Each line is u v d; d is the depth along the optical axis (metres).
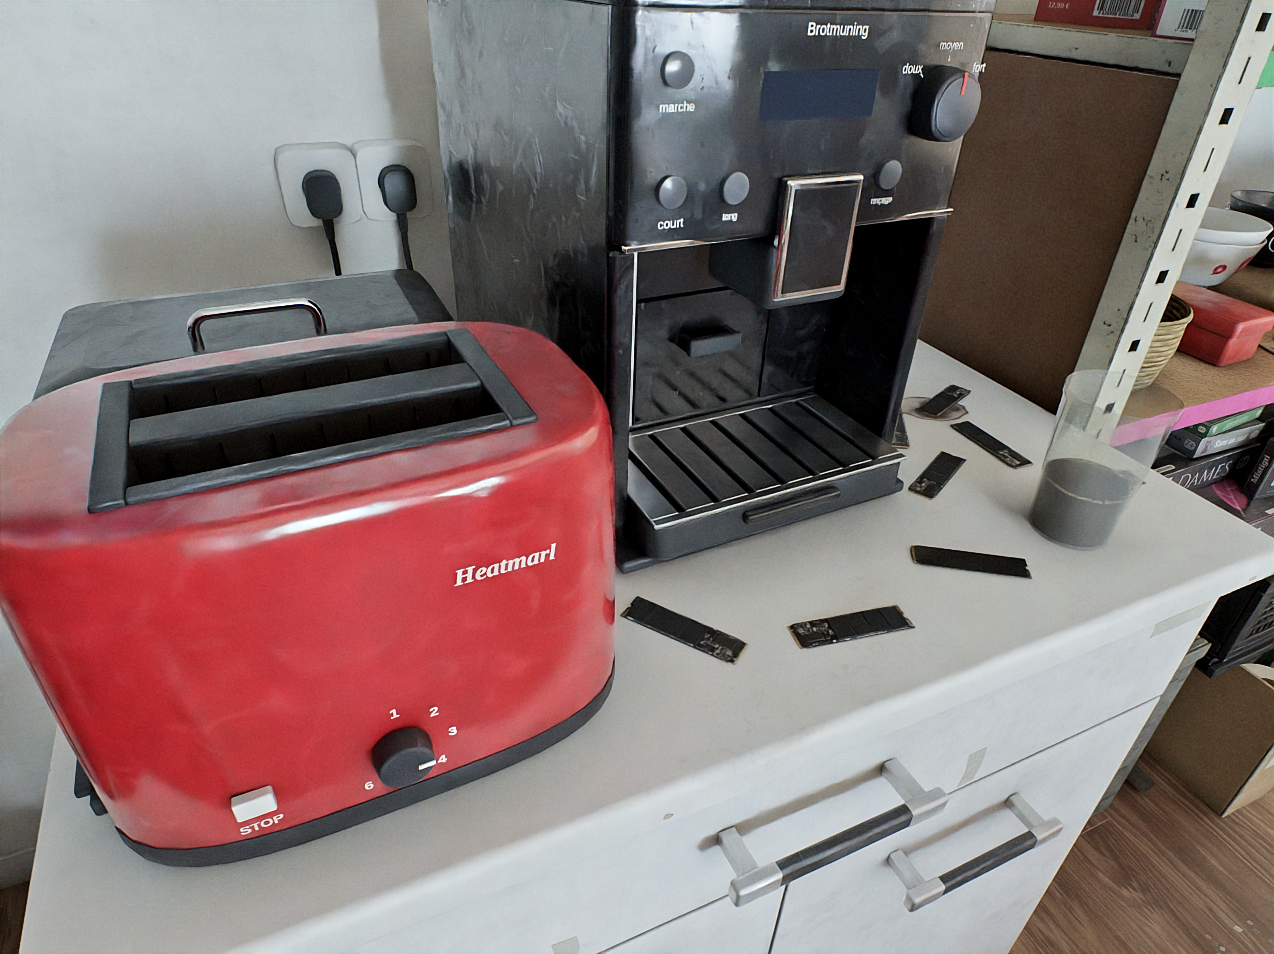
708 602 0.519
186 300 0.535
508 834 0.377
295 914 0.342
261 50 0.802
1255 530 0.607
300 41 0.812
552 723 0.400
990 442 0.700
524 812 0.387
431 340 0.397
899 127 0.456
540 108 0.466
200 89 0.798
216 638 0.286
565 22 0.410
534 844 0.376
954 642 0.495
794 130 0.426
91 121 0.774
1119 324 0.681
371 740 0.345
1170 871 1.286
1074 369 0.730
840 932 0.673
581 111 0.417
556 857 0.385
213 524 0.271
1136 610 0.530
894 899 0.687
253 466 0.295
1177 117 0.603
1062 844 0.817
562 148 0.450
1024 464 0.673
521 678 0.370
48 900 0.343
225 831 0.339
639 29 0.367
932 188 0.496
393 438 0.315
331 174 0.845
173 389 0.354
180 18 0.762
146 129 0.796
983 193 0.791
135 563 0.263
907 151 0.468
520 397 0.348
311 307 0.483
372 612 0.311
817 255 0.462
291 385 0.377
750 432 0.605
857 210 0.461
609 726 0.433
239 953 0.329
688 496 0.530
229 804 0.331
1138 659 0.636
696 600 0.520
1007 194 0.766
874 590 0.534
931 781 0.586
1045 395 0.775
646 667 0.469
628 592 0.524
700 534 0.523
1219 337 0.872
